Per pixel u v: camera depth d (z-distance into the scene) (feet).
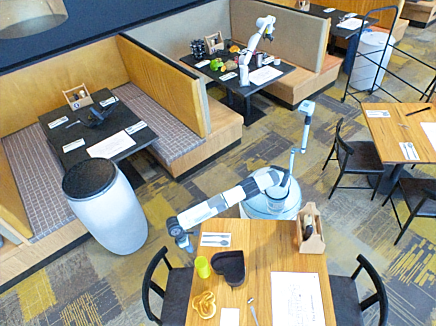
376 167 8.659
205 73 11.909
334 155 11.264
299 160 11.251
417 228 8.755
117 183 7.339
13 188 9.026
